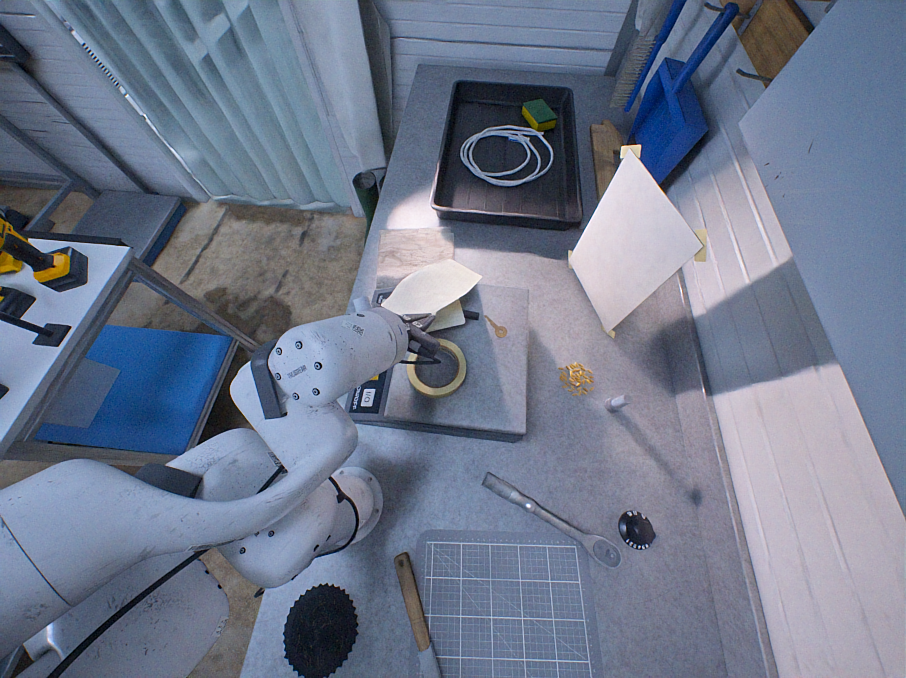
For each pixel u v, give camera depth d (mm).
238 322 1700
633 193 534
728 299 572
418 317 482
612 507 577
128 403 1283
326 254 1894
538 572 534
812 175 183
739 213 568
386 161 1634
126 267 945
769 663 429
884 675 327
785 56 492
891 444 138
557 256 818
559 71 1200
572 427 637
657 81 770
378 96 1354
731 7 553
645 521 549
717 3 684
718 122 644
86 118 1613
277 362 274
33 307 852
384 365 337
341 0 1001
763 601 455
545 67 1194
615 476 599
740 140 583
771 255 499
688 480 596
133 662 216
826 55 183
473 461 610
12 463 1402
